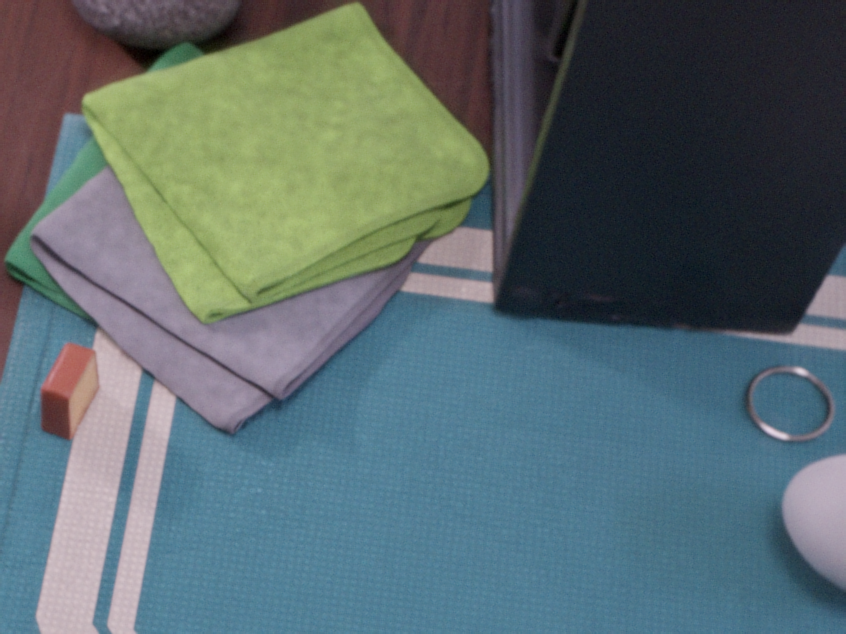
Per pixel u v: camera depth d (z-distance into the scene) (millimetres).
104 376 587
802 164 526
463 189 621
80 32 656
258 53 635
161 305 588
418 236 610
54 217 596
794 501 547
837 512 533
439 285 608
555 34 621
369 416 584
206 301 584
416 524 567
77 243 594
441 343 598
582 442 583
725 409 590
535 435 583
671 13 476
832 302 611
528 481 575
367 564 560
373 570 559
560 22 614
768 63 490
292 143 614
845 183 532
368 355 595
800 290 580
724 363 598
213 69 627
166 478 571
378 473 575
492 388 591
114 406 582
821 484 540
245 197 602
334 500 570
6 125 635
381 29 661
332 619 551
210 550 560
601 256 571
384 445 579
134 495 568
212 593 554
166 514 565
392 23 663
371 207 604
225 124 616
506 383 592
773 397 593
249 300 585
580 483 576
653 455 581
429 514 569
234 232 594
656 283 582
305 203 602
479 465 577
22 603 550
